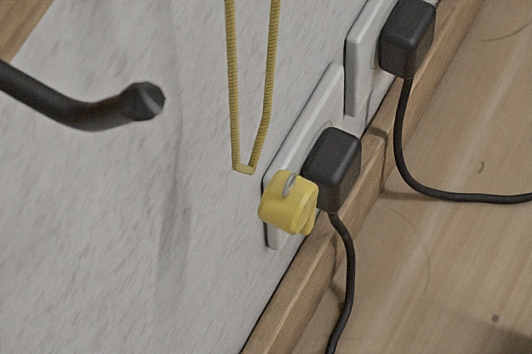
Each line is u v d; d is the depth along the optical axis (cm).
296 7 71.5
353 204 95.4
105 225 59.4
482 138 104.3
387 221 101.5
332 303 98.7
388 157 99.9
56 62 48.8
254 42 67.7
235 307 84.7
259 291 88.5
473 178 102.8
